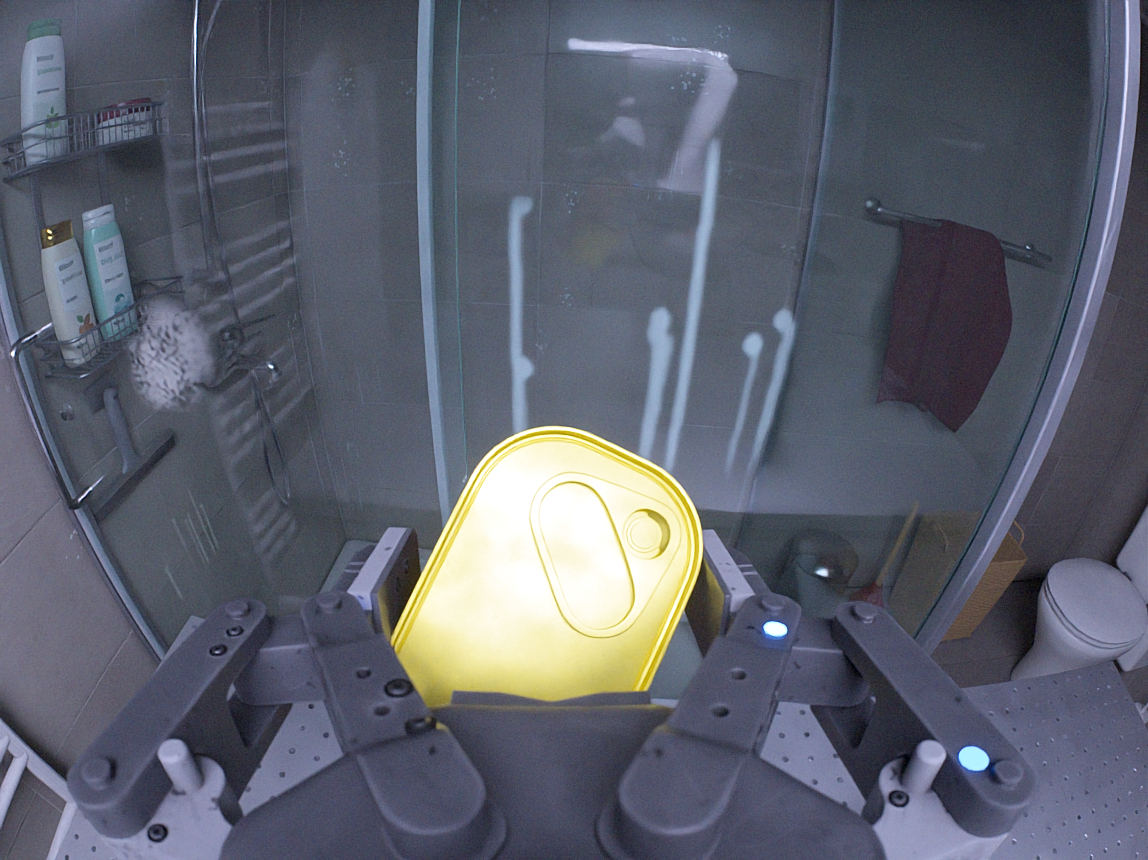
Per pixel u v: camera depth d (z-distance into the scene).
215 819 0.053
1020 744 0.387
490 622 0.122
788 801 0.057
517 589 0.124
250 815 0.051
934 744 0.061
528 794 0.060
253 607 0.095
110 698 0.670
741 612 0.101
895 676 0.078
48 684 0.528
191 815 0.052
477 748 0.068
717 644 0.084
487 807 0.057
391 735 0.062
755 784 0.061
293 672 0.093
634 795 0.052
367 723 0.063
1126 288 1.100
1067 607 1.062
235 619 0.090
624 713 0.076
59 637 0.573
